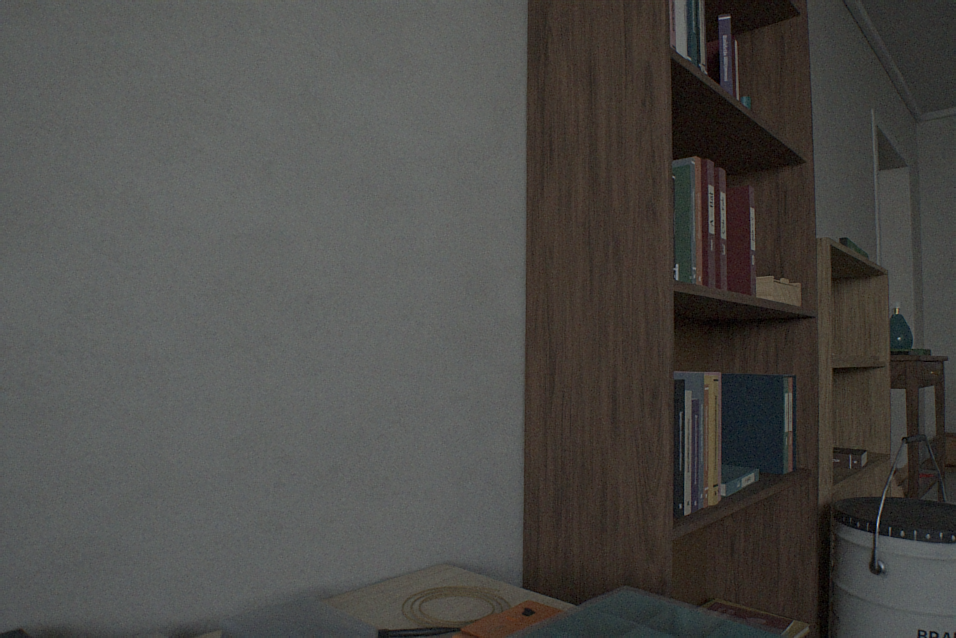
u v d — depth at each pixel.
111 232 0.674
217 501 0.751
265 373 0.802
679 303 1.205
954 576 1.197
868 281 2.246
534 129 1.160
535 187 1.152
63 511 0.632
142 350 0.695
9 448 0.599
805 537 1.523
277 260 0.819
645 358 0.987
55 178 0.635
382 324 0.940
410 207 0.985
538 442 1.121
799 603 1.522
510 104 1.167
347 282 0.897
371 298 0.927
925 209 4.645
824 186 2.694
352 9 0.913
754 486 1.315
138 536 0.685
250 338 0.789
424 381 0.997
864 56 3.425
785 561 1.552
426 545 0.991
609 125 1.050
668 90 0.988
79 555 0.641
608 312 1.036
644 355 0.988
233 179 0.777
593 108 1.074
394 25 0.970
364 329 0.916
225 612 0.753
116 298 0.676
